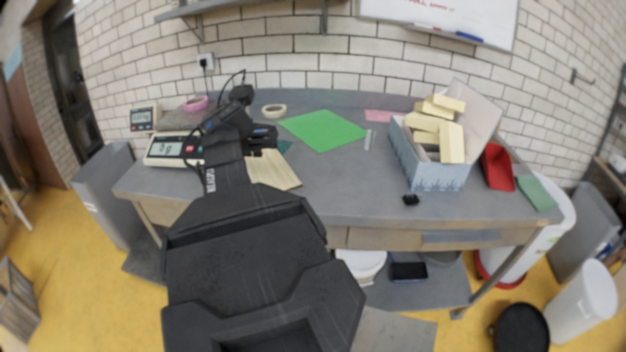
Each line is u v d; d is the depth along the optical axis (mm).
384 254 1043
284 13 853
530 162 1158
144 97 1111
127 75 1015
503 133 1078
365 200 585
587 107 813
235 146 240
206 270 106
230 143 247
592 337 588
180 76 1040
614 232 658
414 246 669
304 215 140
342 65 989
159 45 922
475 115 569
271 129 459
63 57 4392
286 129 881
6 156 1005
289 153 748
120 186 597
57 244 1203
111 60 940
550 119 953
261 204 151
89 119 3983
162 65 995
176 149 664
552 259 1225
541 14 613
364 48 930
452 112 620
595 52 572
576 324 594
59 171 1648
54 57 1213
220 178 189
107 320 890
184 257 110
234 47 954
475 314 1084
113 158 1143
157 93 1098
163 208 669
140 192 580
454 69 925
